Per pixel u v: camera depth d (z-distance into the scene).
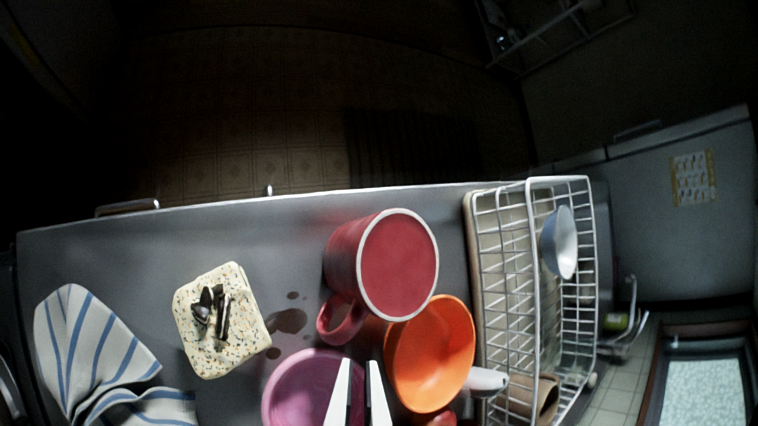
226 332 0.195
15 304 0.085
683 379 0.297
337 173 1.158
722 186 0.289
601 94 1.227
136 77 0.778
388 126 1.288
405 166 1.305
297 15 1.146
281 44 1.098
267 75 1.058
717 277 0.309
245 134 0.999
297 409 0.241
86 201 0.647
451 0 1.717
